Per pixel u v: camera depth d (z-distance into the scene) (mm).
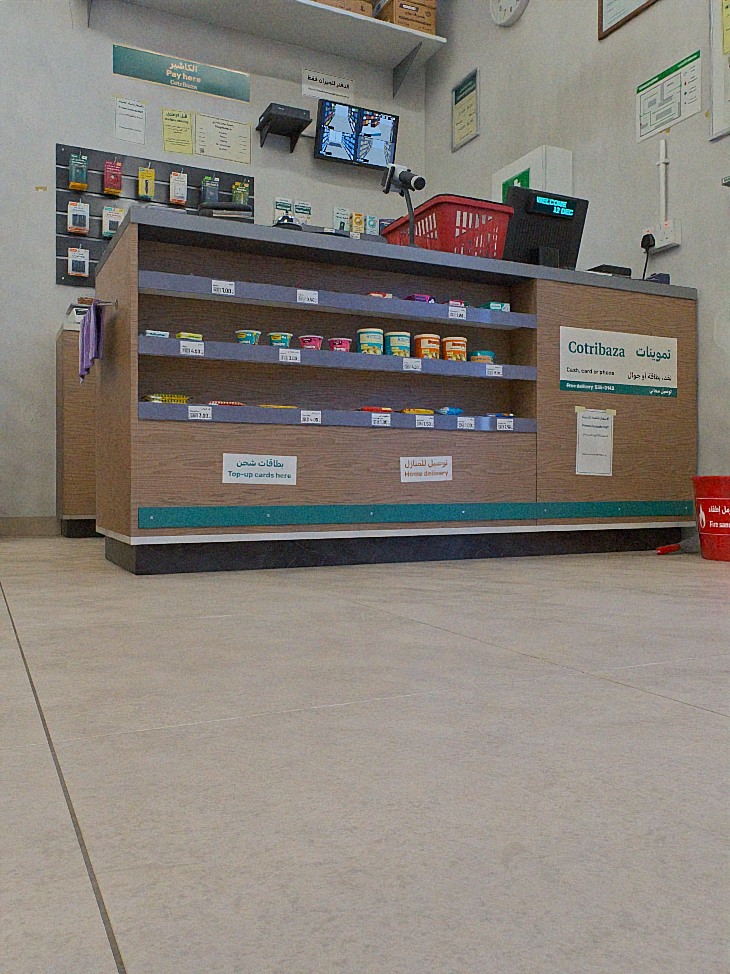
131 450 1966
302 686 907
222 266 2205
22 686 907
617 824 538
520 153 3718
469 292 2554
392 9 4050
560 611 1440
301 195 4179
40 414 3632
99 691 885
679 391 2762
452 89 4210
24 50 3601
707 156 2776
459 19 4178
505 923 417
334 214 4098
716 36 2728
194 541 2033
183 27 3911
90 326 2164
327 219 4242
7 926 414
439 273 2450
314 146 4117
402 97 4437
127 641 1167
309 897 443
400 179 2421
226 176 3988
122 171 3771
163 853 496
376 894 447
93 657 1059
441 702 840
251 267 2241
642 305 2688
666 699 851
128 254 1986
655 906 434
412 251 2300
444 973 374
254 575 2013
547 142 3544
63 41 3673
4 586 1799
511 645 1136
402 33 4055
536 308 2500
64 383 3374
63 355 3376
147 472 1986
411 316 2405
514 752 683
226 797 585
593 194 3283
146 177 3763
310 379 2319
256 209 4073
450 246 2580
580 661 1034
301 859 488
